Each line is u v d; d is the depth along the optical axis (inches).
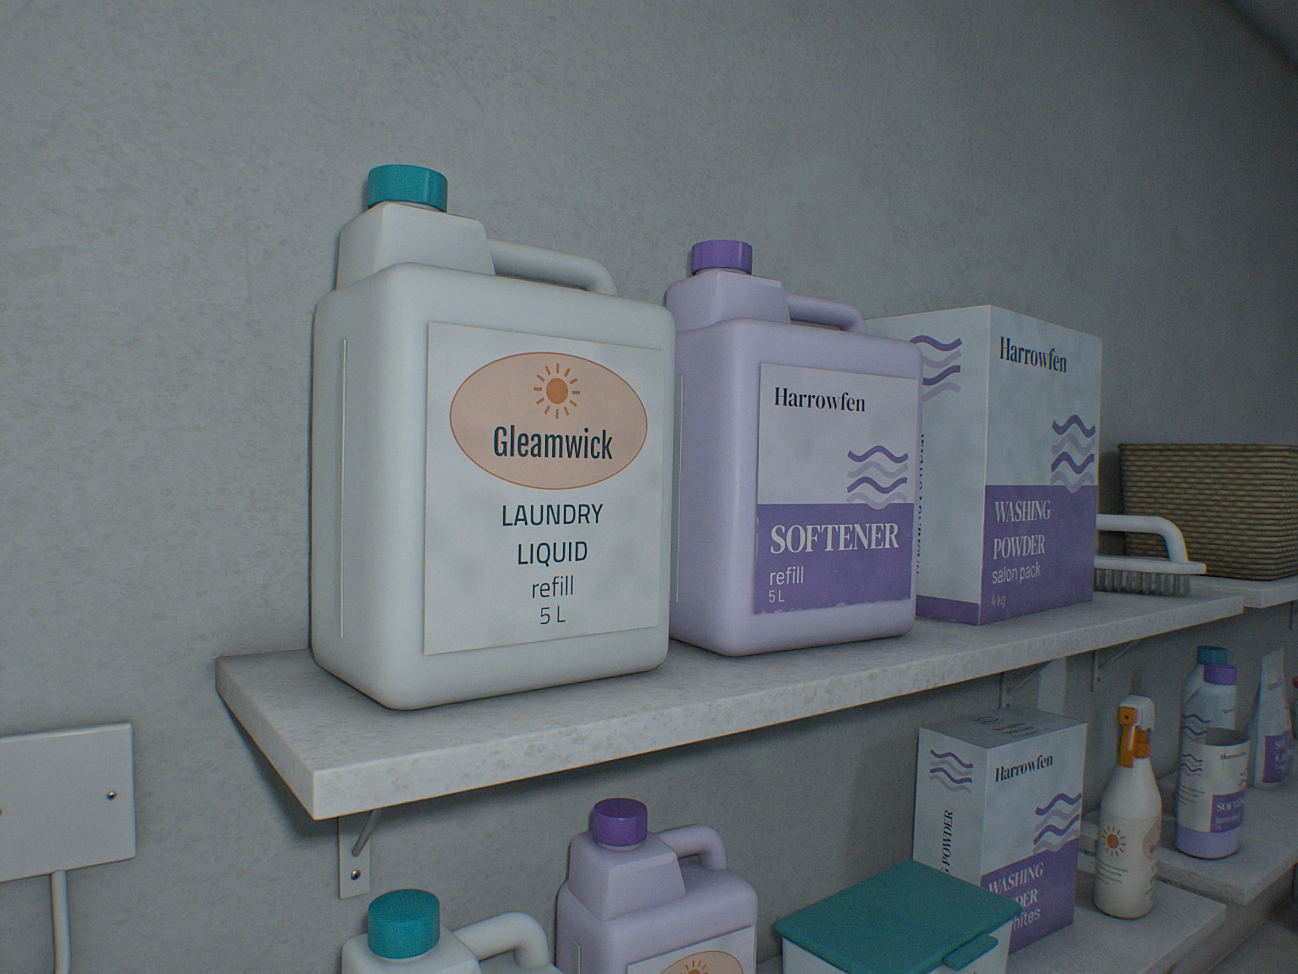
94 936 20.04
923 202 37.33
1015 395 29.43
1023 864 33.61
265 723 16.74
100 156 19.56
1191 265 53.78
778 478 22.80
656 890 22.85
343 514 18.20
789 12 32.26
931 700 39.04
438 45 24.29
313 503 19.85
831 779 35.28
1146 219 49.87
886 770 37.36
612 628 19.81
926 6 37.09
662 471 20.67
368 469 17.13
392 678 16.81
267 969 22.49
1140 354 49.85
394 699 16.88
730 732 19.16
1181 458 43.70
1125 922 35.77
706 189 30.22
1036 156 42.57
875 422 24.61
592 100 27.36
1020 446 29.82
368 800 14.42
